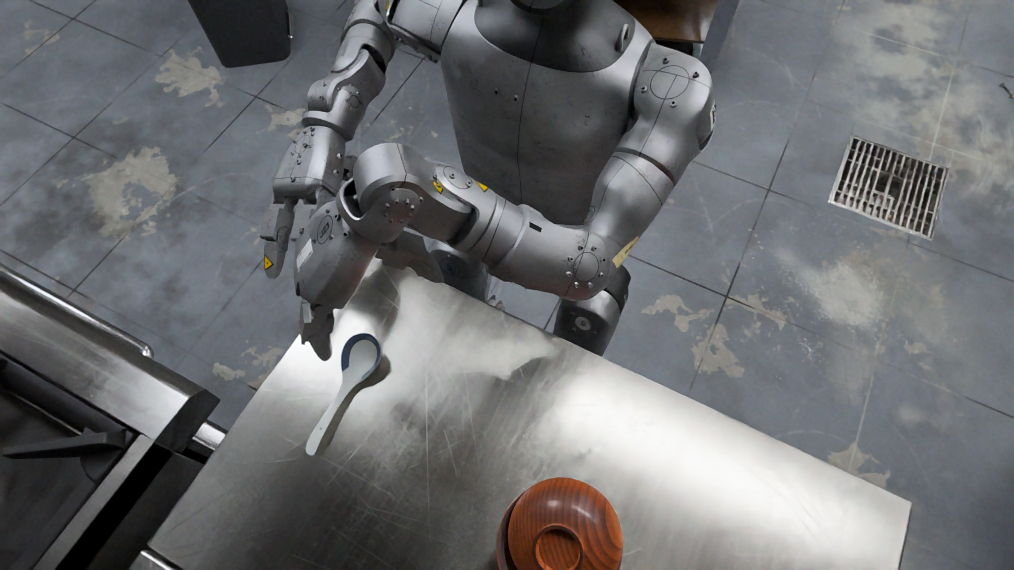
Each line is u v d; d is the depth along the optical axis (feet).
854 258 5.793
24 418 2.476
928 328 5.462
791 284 5.671
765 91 6.762
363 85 2.346
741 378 5.261
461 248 1.710
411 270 2.672
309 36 7.201
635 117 2.003
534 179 2.256
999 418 5.092
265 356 5.379
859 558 2.140
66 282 5.727
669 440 2.328
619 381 2.436
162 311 5.586
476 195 1.652
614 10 1.921
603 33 1.877
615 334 5.454
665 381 5.253
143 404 2.326
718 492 2.241
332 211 1.668
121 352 2.447
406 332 2.538
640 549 2.155
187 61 7.024
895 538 2.169
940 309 5.546
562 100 1.926
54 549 2.096
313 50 7.096
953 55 6.984
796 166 6.289
